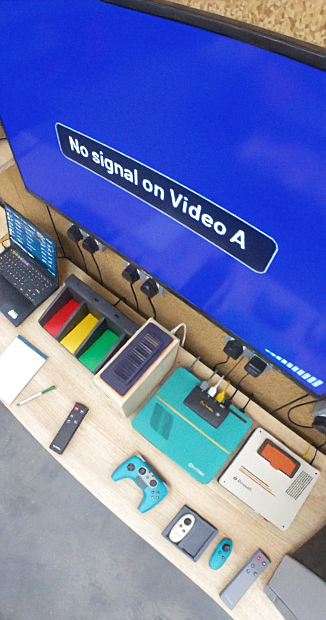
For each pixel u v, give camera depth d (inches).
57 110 20.59
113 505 34.57
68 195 29.44
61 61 16.63
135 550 55.27
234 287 22.27
